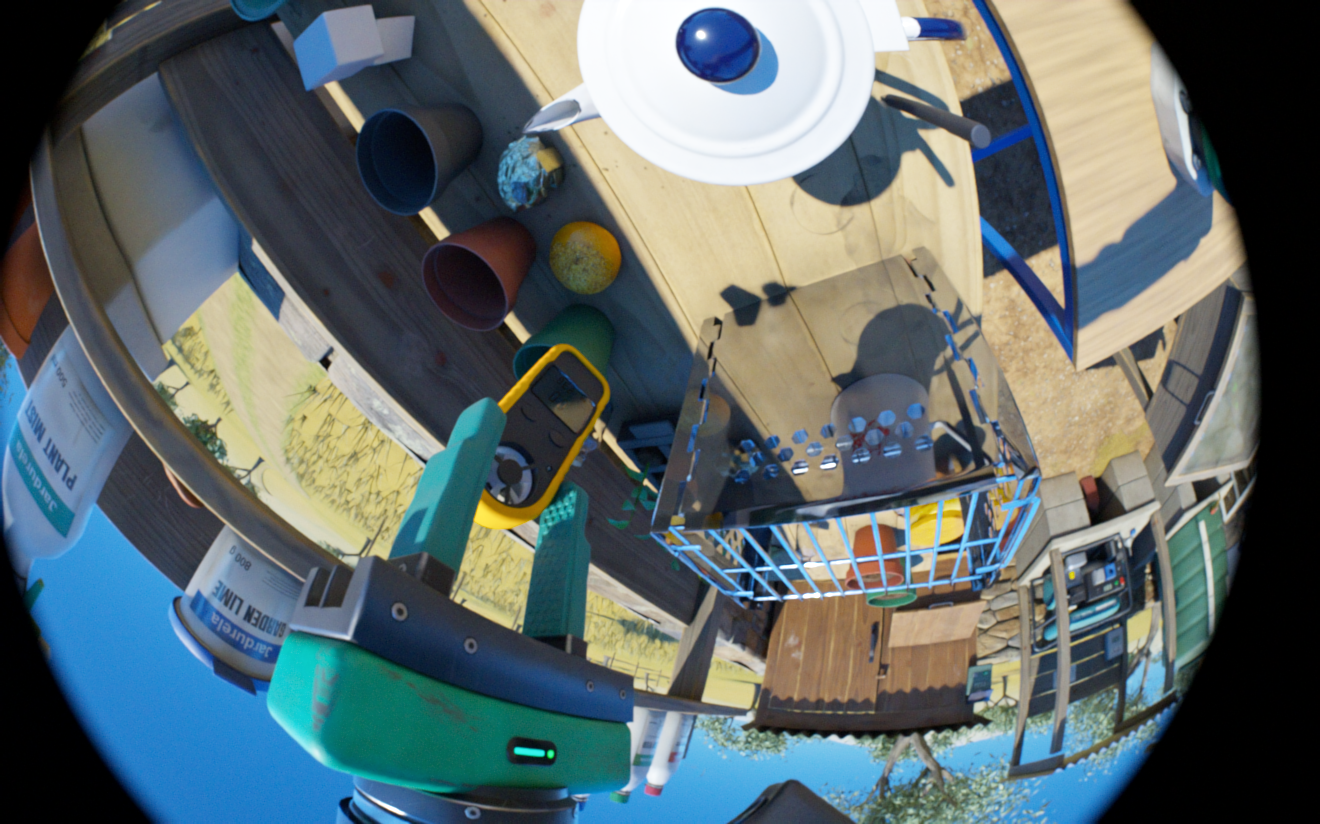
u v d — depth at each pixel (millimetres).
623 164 299
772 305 339
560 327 384
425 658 63
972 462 141
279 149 271
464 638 74
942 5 395
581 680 100
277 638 160
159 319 280
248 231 253
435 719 55
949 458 152
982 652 1398
